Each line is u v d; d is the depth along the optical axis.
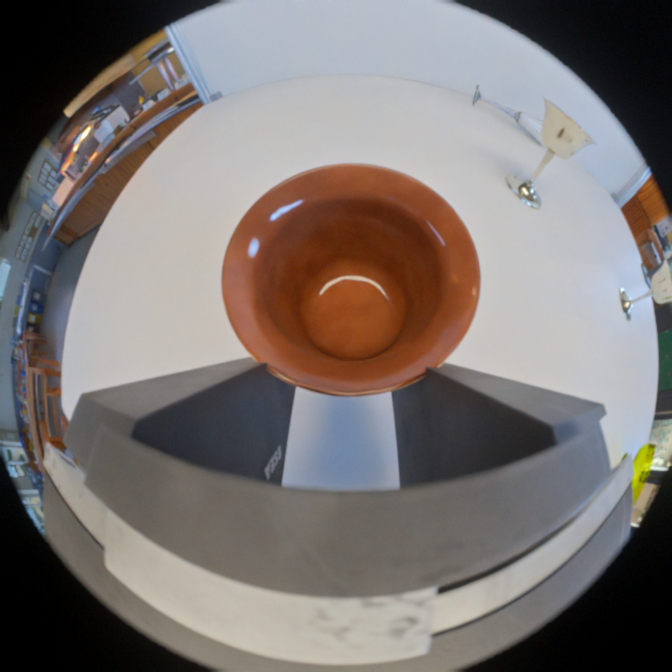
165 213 0.192
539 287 0.140
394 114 0.197
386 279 0.140
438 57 0.138
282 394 0.081
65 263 1.663
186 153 0.224
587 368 0.120
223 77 0.225
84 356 0.173
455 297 0.069
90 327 0.179
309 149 0.186
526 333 0.135
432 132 0.184
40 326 1.648
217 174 0.194
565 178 0.165
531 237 0.149
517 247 0.148
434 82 0.227
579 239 0.144
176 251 0.176
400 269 0.119
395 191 0.077
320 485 0.130
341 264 0.141
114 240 0.204
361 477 0.129
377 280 0.144
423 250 0.088
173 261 0.174
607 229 0.141
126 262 0.187
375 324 0.141
